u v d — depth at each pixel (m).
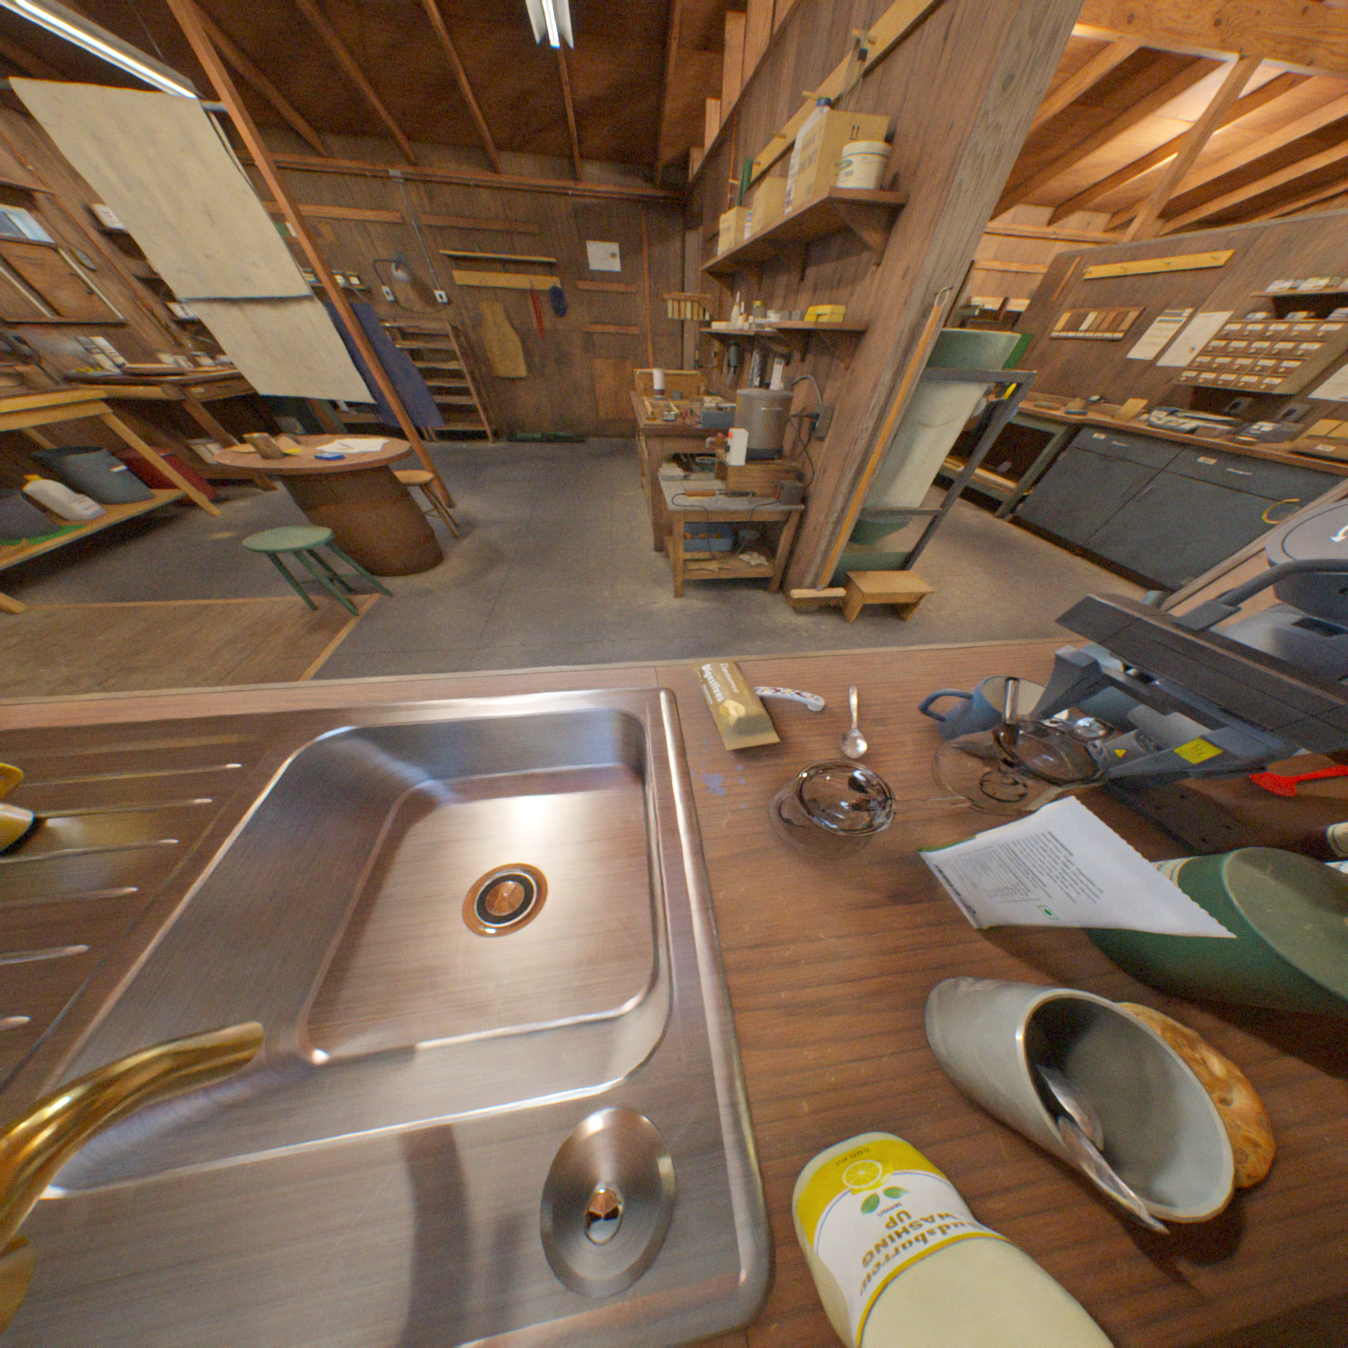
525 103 2.803
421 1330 0.174
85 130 1.578
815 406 1.636
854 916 0.308
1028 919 0.237
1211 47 2.114
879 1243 0.157
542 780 0.556
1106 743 0.412
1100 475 2.603
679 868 0.328
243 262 1.909
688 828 0.353
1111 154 3.227
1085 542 2.733
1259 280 2.208
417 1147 0.213
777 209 1.397
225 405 3.479
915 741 0.444
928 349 1.154
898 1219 0.164
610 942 0.414
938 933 0.301
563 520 2.966
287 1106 0.266
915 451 1.566
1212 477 2.106
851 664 0.544
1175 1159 0.175
